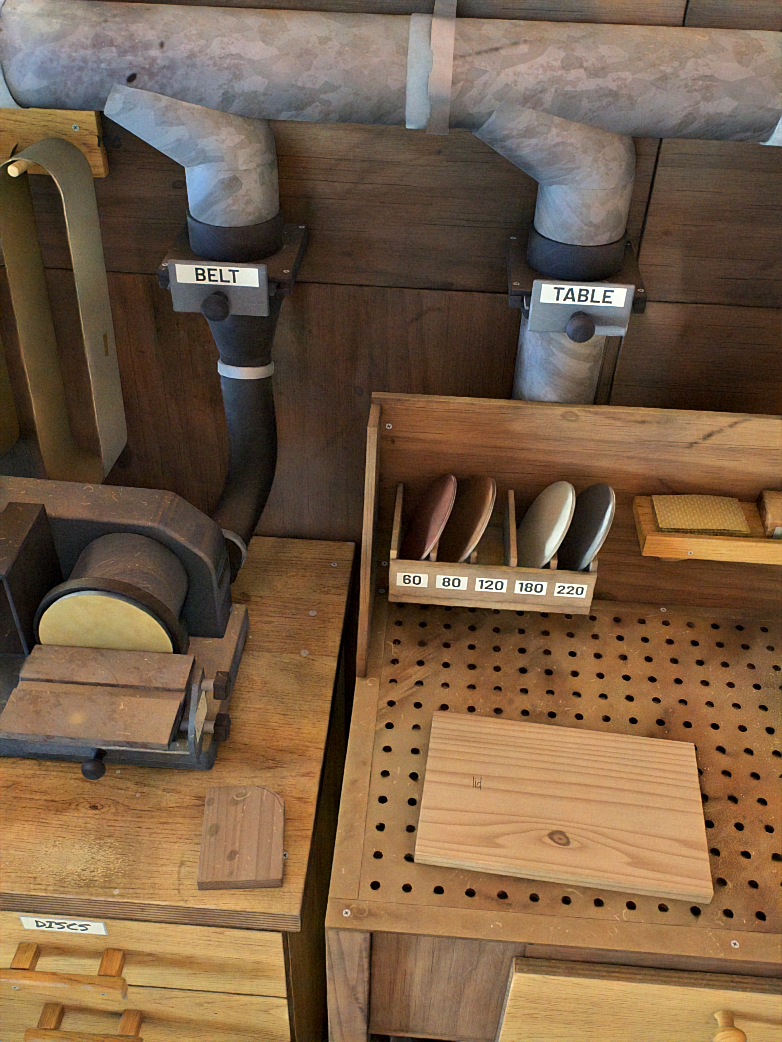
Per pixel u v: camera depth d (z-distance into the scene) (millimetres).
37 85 963
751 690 1201
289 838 1093
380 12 1033
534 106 942
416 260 1205
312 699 1250
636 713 1168
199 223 1045
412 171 1136
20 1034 1258
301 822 1109
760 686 1208
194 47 934
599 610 1304
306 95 950
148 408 1372
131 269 1240
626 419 1138
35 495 1174
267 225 1053
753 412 1309
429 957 1000
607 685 1201
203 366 1323
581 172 978
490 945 976
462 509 1194
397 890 982
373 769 1095
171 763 1149
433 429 1165
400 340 1277
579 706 1174
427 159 1126
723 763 1114
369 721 1148
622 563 1277
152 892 1038
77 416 1390
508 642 1254
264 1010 1167
